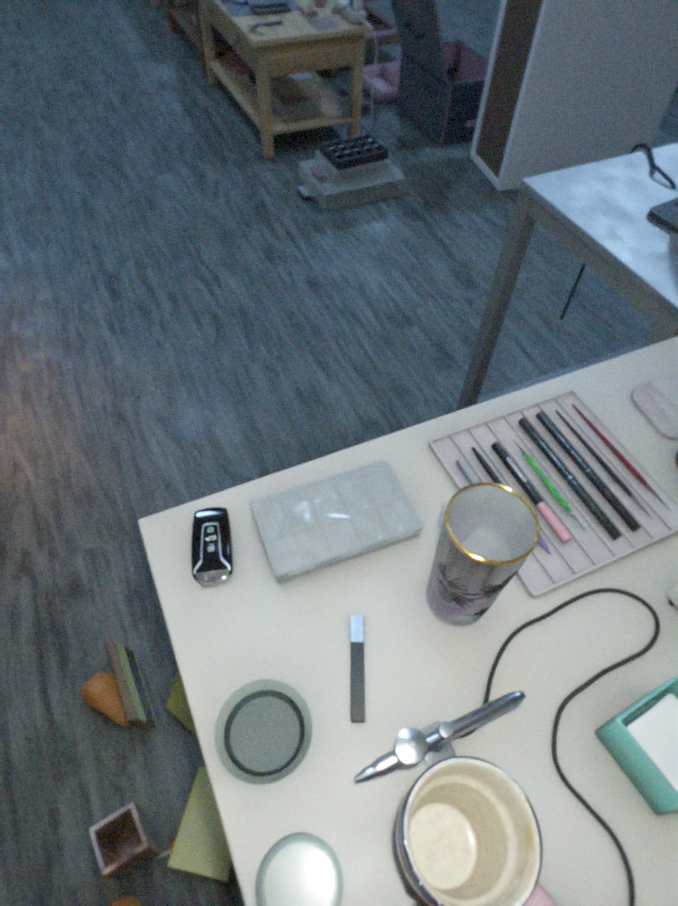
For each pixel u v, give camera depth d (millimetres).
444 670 496
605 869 415
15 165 2451
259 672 491
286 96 2672
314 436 1620
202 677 487
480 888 363
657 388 697
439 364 1805
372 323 1911
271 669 492
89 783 1101
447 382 1759
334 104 2636
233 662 495
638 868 416
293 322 1903
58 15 3517
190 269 2057
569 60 2087
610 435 653
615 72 2168
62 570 1359
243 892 402
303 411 1674
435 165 2550
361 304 1968
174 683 1149
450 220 2291
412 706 478
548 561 557
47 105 2793
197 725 465
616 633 520
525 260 2145
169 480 1518
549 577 547
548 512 578
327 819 429
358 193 2393
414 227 2255
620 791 445
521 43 2106
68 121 2701
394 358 1815
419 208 2337
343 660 499
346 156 2253
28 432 1600
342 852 417
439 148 2644
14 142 2568
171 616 518
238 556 555
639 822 433
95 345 1813
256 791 438
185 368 1764
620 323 1946
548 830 429
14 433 1597
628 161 1019
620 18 2020
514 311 1968
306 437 1617
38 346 1803
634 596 538
